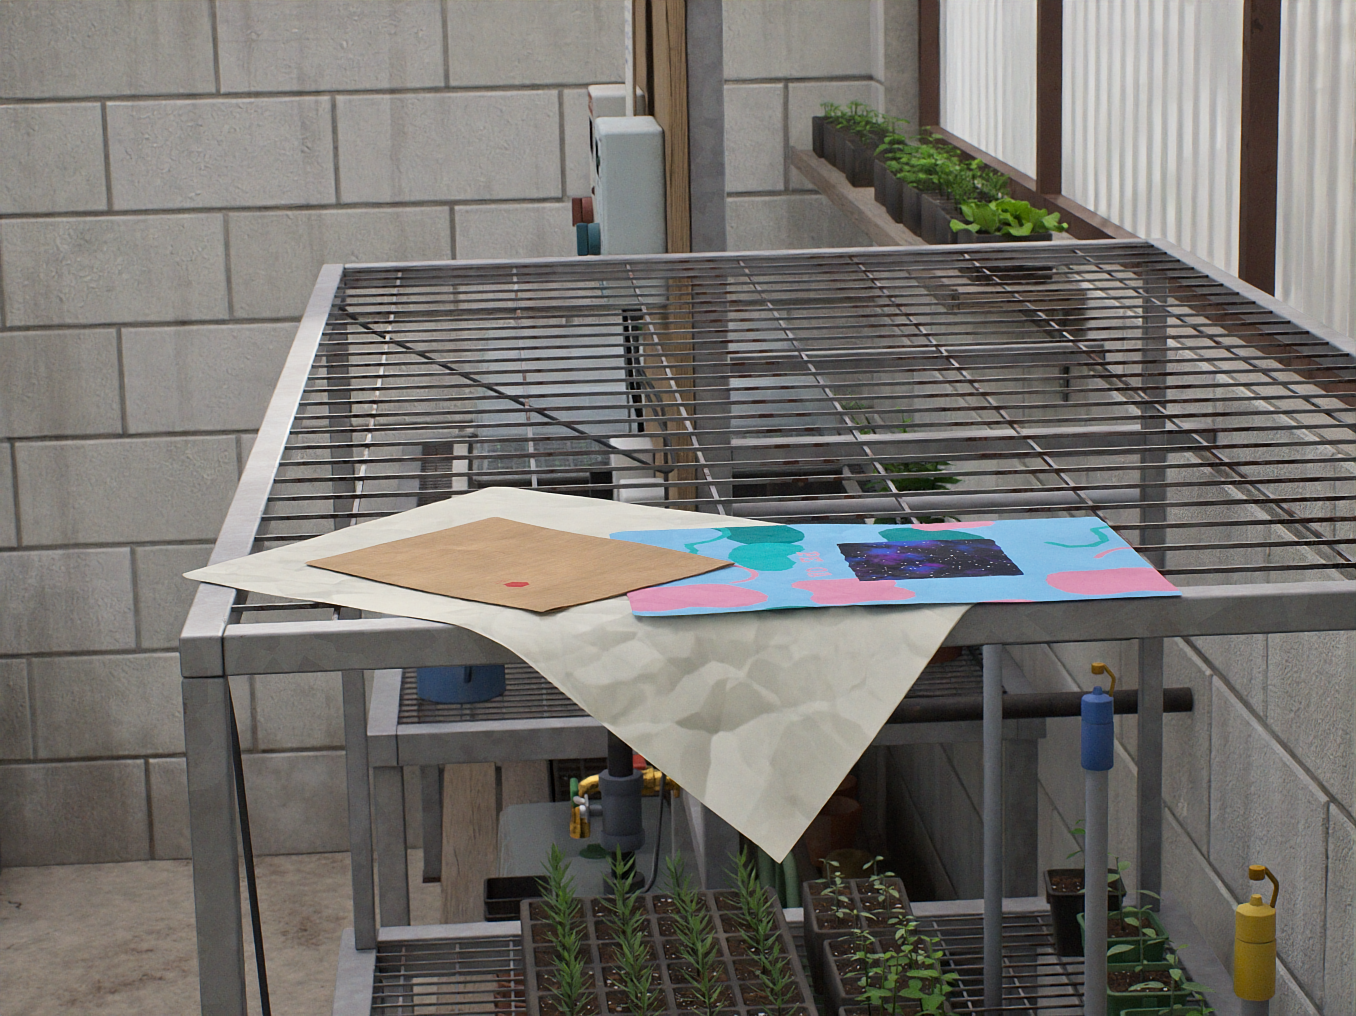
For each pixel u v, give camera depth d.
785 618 1.362
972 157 4.544
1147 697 2.735
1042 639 1.378
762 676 1.349
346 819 5.445
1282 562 2.591
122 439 5.268
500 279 2.609
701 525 1.546
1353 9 2.700
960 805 4.489
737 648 1.354
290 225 5.206
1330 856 2.475
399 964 2.698
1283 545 1.485
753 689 1.347
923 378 4.714
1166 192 3.431
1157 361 2.024
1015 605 1.374
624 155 2.748
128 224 5.185
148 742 5.387
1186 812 2.990
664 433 1.807
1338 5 2.714
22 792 5.391
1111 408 3.283
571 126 5.203
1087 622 1.378
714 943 2.574
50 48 5.111
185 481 5.290
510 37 5.163
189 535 5.312
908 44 5.063
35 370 5.228
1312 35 2.797
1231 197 3.130
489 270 2.607
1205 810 2.910
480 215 5.224
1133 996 2.416
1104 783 2.076
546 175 5.218
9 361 5.221
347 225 5.213
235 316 5.233
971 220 3.540
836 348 2.108
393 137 5.185
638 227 2.764
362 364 2.087
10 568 5.301
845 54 5.210
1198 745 2.929
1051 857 3.758
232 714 1.400
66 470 5.270
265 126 5.165
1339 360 2.057
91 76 5.126
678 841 3.380
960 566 1.438
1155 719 2.740
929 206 3.797
